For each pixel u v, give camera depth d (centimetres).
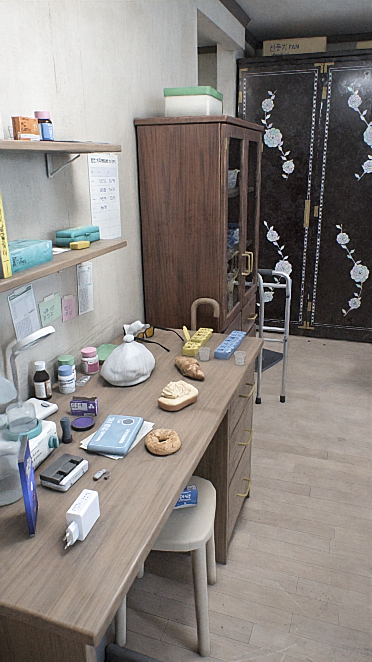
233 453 166.3
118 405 135.4
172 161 185.0
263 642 145.2
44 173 136.4
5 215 123.0
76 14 143.1
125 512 94.1
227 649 143.2
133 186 190.4
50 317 145.7
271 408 282.5
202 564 131.3
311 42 332.0
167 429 118.2
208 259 193.0
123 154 179.9
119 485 102.0
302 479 219.5
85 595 76.0
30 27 124.6
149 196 192.6
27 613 73.4
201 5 242.5
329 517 195.9
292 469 226.7
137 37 181.1
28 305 135.2
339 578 167.1
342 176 343.5
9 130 115.3
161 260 199.9
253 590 163.0
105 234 172.6
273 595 161.0
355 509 200.1
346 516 196.3
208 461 161.1
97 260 169.4
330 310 377.3
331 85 327.3
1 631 80.0
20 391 135.8
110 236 176.2
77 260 124.5
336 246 360.3
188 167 183.7
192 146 180.6
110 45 163.2
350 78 322.3
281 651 142.4
